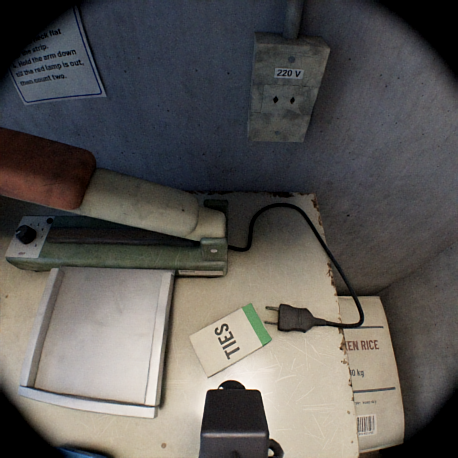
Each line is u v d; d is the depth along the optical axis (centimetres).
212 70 26.6
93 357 25.8
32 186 19.4
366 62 24.9
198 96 29.4
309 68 23.0
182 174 41.1
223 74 27.0
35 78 25.8
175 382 28.2
